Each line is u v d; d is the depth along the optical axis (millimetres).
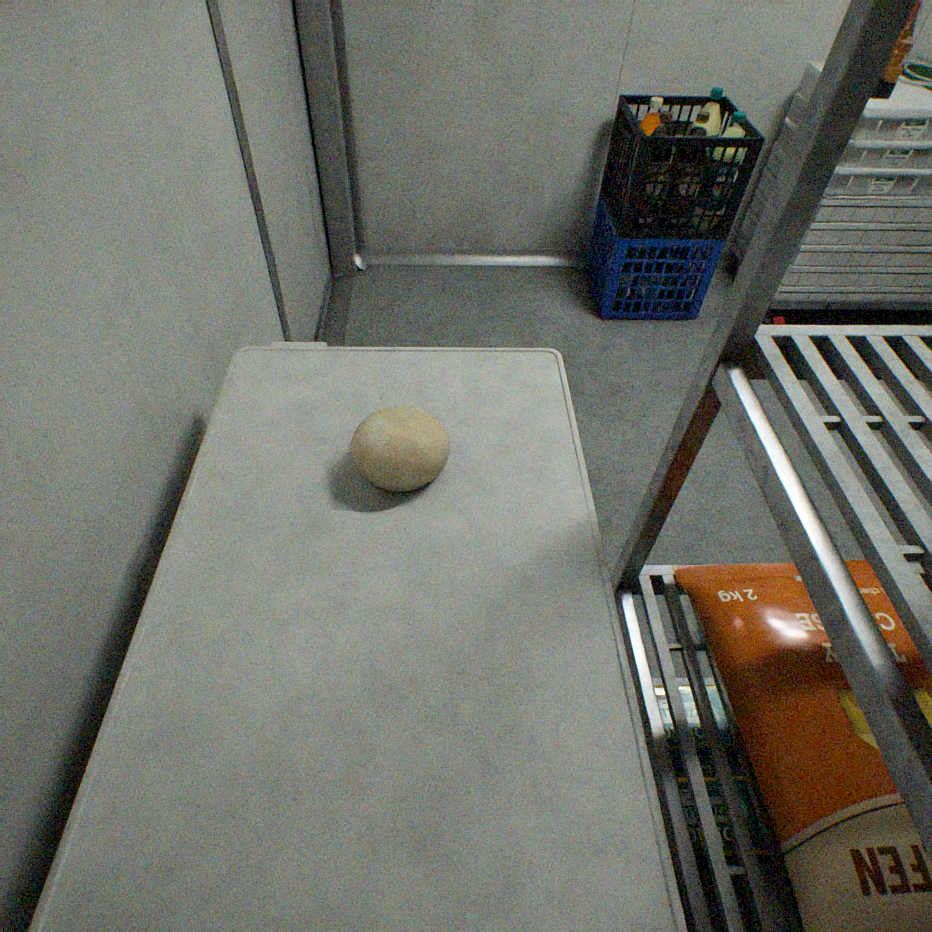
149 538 638
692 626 1333
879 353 490
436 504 581
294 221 1663
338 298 2144
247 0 1251
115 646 570
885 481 398
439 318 2081
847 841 533
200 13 777
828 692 610
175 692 456
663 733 677
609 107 1947
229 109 886
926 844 296
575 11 1756
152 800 408
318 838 395
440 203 2171
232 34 1159
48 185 473
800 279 1911
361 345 1973
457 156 2051
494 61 1845
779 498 424
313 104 1809
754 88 1915
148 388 636
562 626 499
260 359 720
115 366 571
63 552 491
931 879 513
